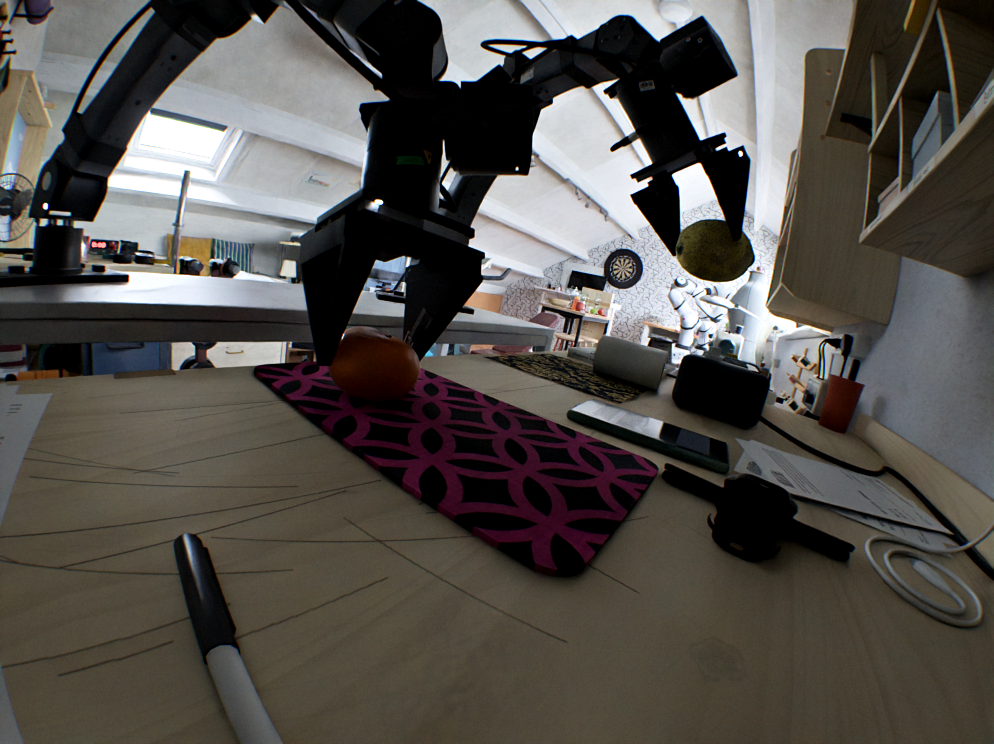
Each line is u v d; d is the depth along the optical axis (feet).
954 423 0.951
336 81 6.648
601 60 1.333
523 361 1.895
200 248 9.135
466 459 0.725
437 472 0.652
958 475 0.781
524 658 0.328
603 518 0.604
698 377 1.555
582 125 10.208
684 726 0.255
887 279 1.878
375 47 0.781
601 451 0.904
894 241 1.091
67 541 0.258
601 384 1.737
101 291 0.940
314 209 10.971
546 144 10.933
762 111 6.910
